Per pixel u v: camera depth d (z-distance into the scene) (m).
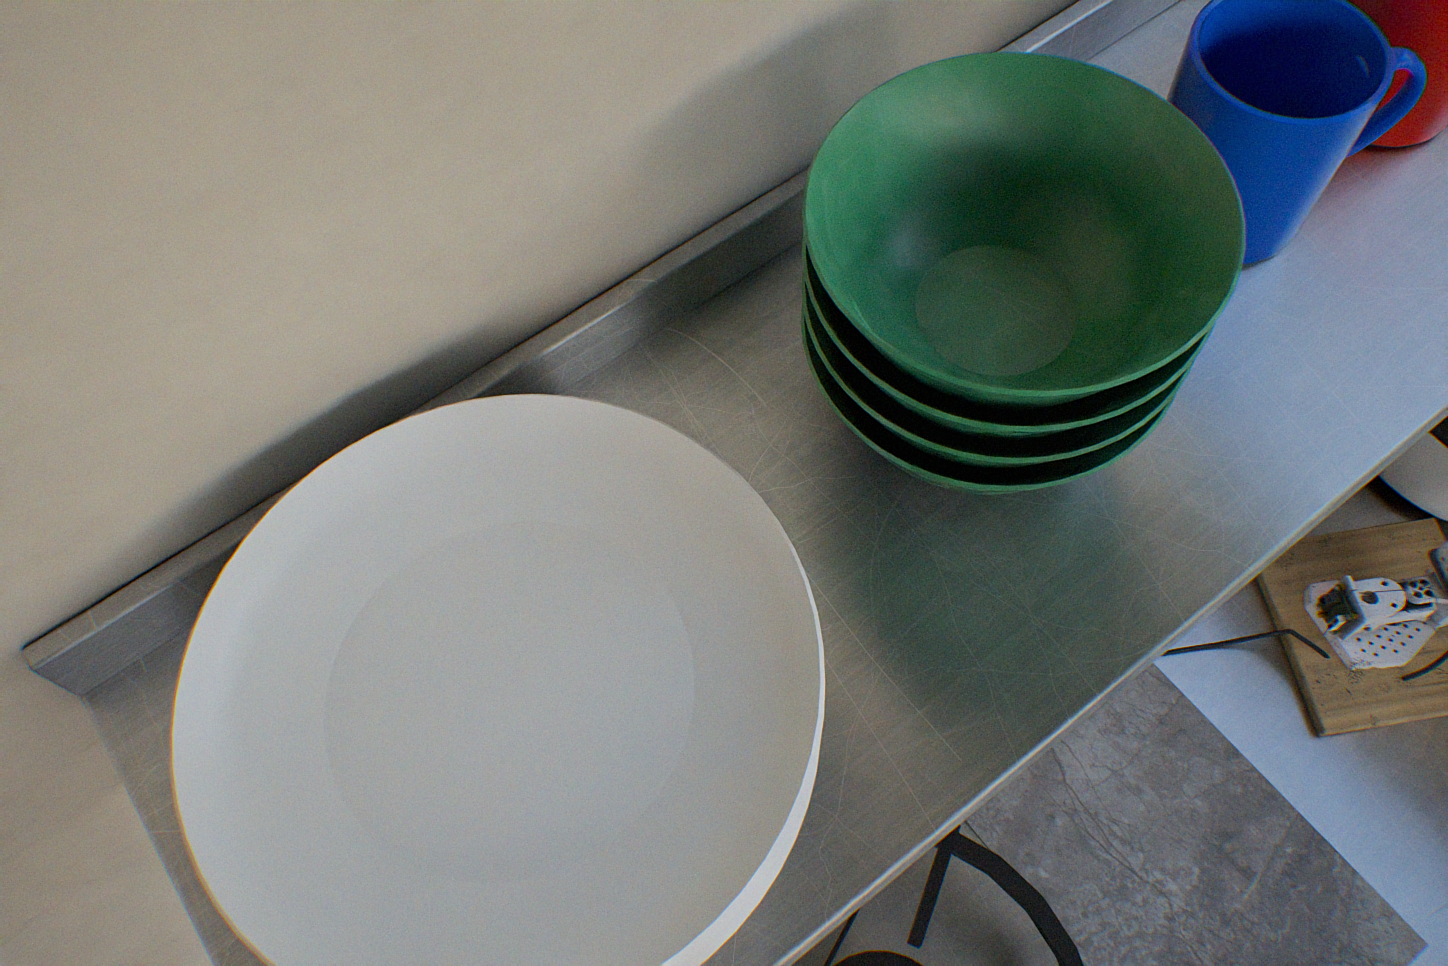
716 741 0.397
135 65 0.310
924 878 1.015
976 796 0.439
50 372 0.363
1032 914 0.916
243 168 0.354
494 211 0.435
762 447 0.513
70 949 0.642
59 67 0.298
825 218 0.419
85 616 0.448
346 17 0.339
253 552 0.421
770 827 0.369
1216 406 0.515
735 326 0.543
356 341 0.439
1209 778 1.044
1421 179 0.571
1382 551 1.127
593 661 0.414
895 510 0.496
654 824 0.386
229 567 0.416
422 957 0.364
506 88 0.396
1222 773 1.046
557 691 0.410
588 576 0.430
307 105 0.352
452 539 0.439
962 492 0.499
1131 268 0.442
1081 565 0.481
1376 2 0.524
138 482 0.420
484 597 0.427
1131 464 0.503
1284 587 1.114
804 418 0.519
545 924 0.369
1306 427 0.508
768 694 0.399
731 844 0.374
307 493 0.432
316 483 0.433
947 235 0.466
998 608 0.474
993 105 0.448
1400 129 0.565
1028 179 0.462
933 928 0.996
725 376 0.531
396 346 0.455
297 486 0.430
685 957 0.361
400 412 0.486
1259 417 0.511
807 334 0.461
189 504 0.445
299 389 0.438
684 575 0.426
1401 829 1.021
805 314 0.439
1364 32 0.493
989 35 0.562
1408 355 0.524
